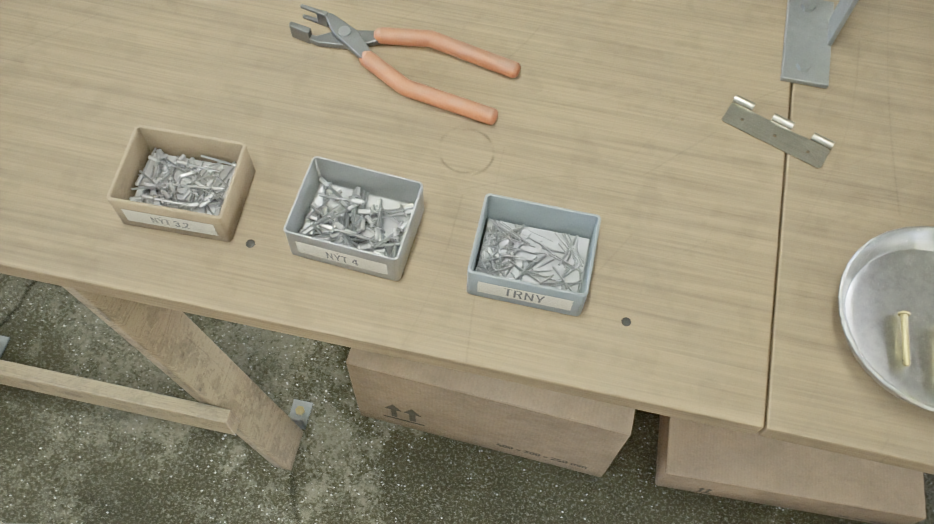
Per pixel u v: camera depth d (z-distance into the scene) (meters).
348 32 0.795
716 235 0.733
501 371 0.681
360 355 1.265
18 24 0.811
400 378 1.255
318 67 0.798
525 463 1.455
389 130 0.771
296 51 0.805
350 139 0.766
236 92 0.785
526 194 0.747
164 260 0.714
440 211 0.738
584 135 0.773
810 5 0.826
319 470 1.444
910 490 1.370
